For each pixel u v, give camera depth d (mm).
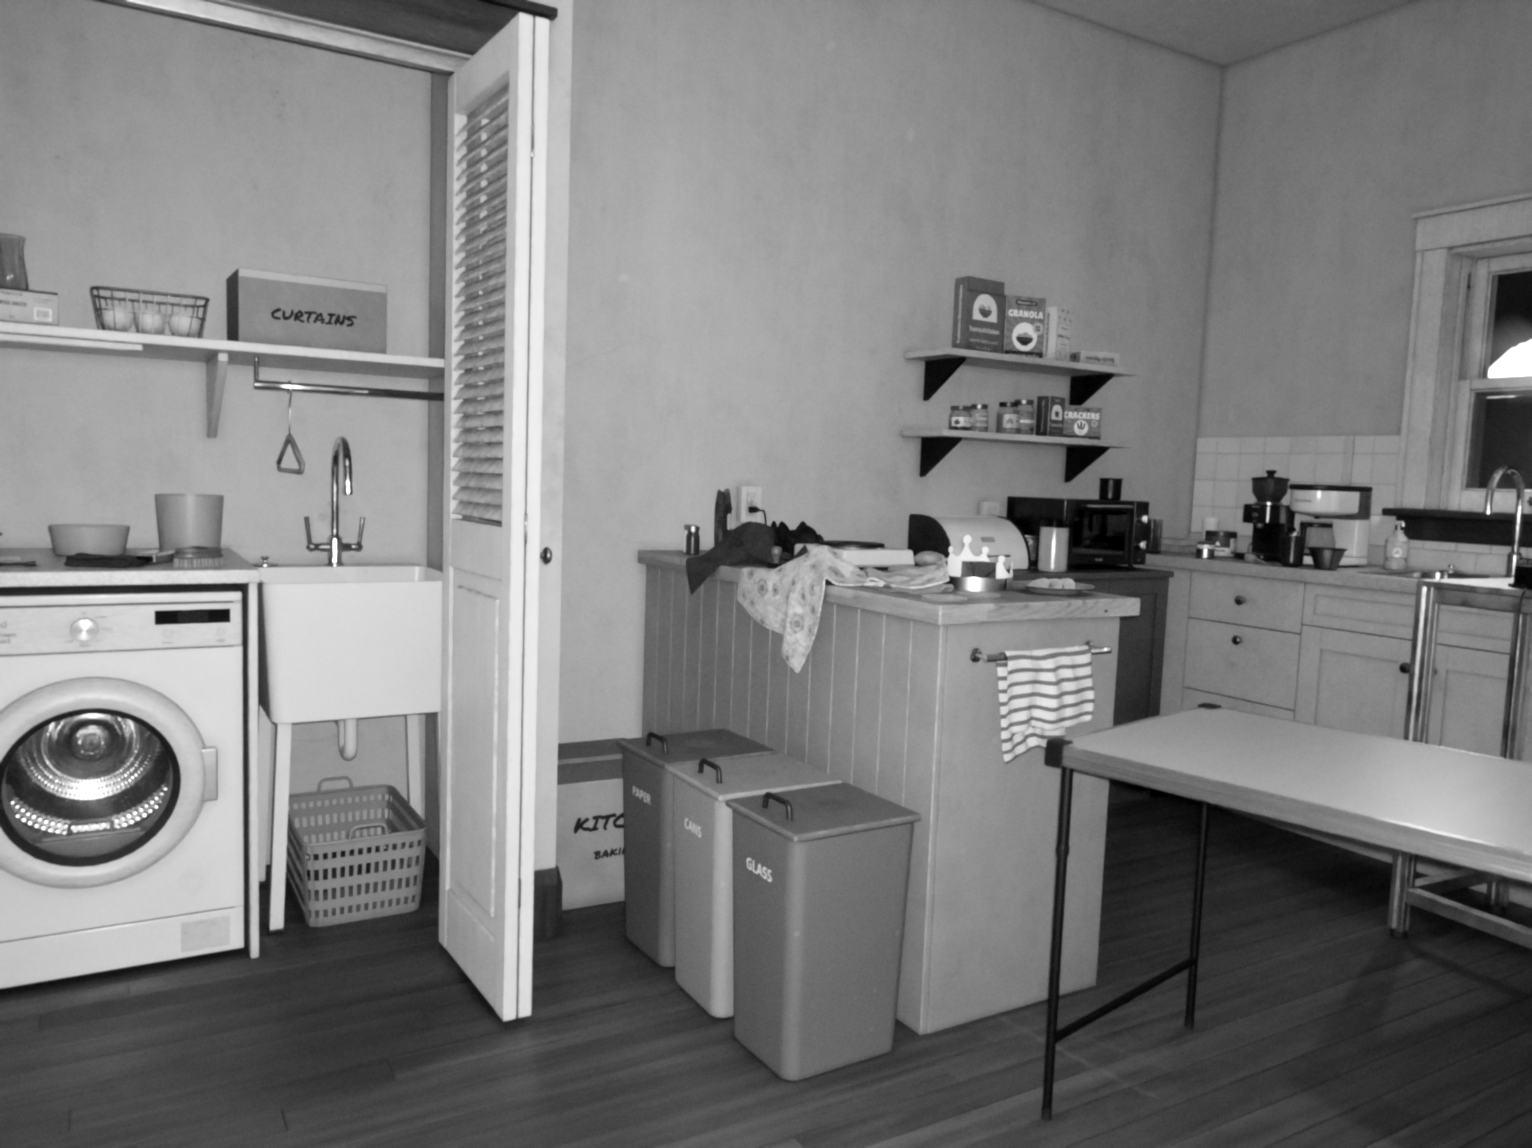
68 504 2828
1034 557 3953
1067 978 2530
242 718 2533
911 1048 2266
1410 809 1632
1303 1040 2359
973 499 4109
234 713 2522
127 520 2898
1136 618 4001
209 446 2980
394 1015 2324
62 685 2326
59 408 2799
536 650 2245
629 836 2696
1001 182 4034
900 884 2198
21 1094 1991
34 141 2720
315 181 3051
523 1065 2148
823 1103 2054
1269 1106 2099
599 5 3208
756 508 3548
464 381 2435
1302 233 4289
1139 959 2735
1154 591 4025
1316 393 4249
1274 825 3873
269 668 2632
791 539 3331
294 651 2636
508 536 2207
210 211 2928
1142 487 4568
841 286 3723
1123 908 3064
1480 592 2748
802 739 2690
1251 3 3975
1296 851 3609
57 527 2580
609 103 3251
